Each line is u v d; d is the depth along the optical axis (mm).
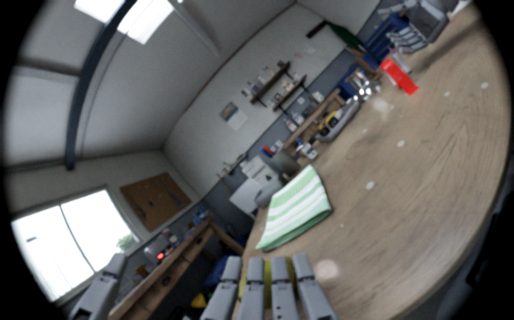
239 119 2247
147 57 1083
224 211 2427
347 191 205
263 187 597
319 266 127
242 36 1970
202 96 2327
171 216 1663
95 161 1166
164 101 1813
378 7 924
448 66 93
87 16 291
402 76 205
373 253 87
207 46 1647
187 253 955
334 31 1812
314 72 2004
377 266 73
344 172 257
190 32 1257
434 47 144
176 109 2185
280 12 1976
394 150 162
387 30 885
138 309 315
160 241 1090
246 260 266
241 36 1954
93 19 352
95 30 431
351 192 194
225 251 1686
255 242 319
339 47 1883
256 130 2222
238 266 95
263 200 501
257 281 80
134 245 995
